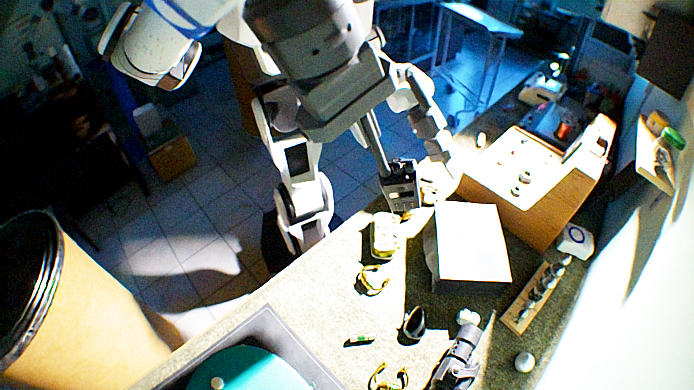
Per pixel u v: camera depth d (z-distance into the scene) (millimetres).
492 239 641
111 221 1833
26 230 652
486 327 579
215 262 1618
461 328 537
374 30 830
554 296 608
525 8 3240
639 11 567
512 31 1650
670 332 204
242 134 2428
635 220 499
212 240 1720
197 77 3332
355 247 735
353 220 791
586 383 318
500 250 620
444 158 732
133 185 2075
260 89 744
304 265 705
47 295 521
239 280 1543
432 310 617
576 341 455
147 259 1626
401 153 2194
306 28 200
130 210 1899
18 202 1417
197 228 1783
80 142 1412
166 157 1966
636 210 519
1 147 1143
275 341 579
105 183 1933
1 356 399
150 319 1045
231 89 3013
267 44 218
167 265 1601
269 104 806
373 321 608
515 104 1193
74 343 595
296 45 211
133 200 1965
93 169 1804
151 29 228
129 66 285
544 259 679
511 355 530
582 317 503
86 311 663
